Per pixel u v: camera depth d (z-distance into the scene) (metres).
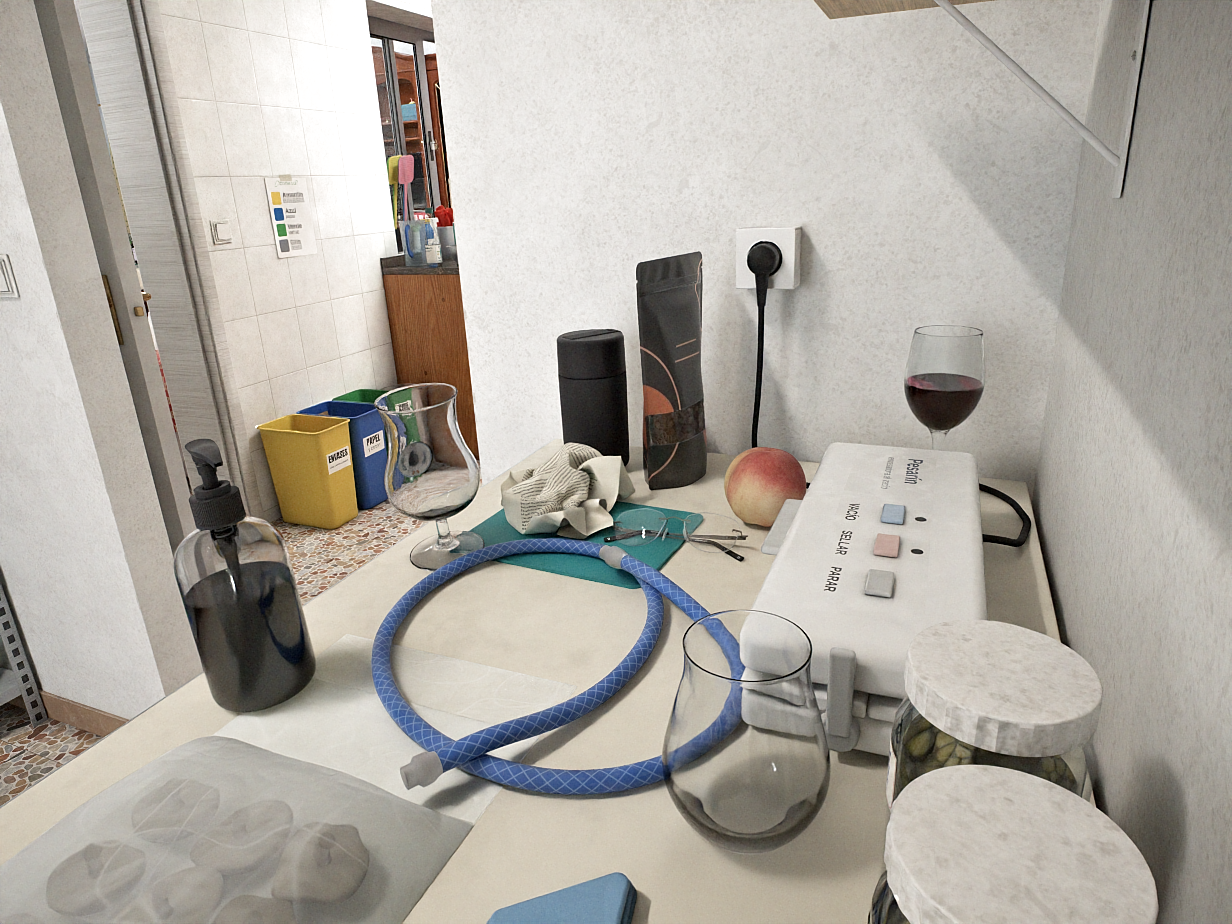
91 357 1.484
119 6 2.424
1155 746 0.355
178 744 0.487
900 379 0.875
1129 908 0.210
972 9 0.738
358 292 3.410
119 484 1.560
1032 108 0.745
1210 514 0.315
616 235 0.951
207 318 2.718
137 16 2.409
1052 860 0.227
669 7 0.843
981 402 0.849
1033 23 0.723
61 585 1.721
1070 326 0.711
